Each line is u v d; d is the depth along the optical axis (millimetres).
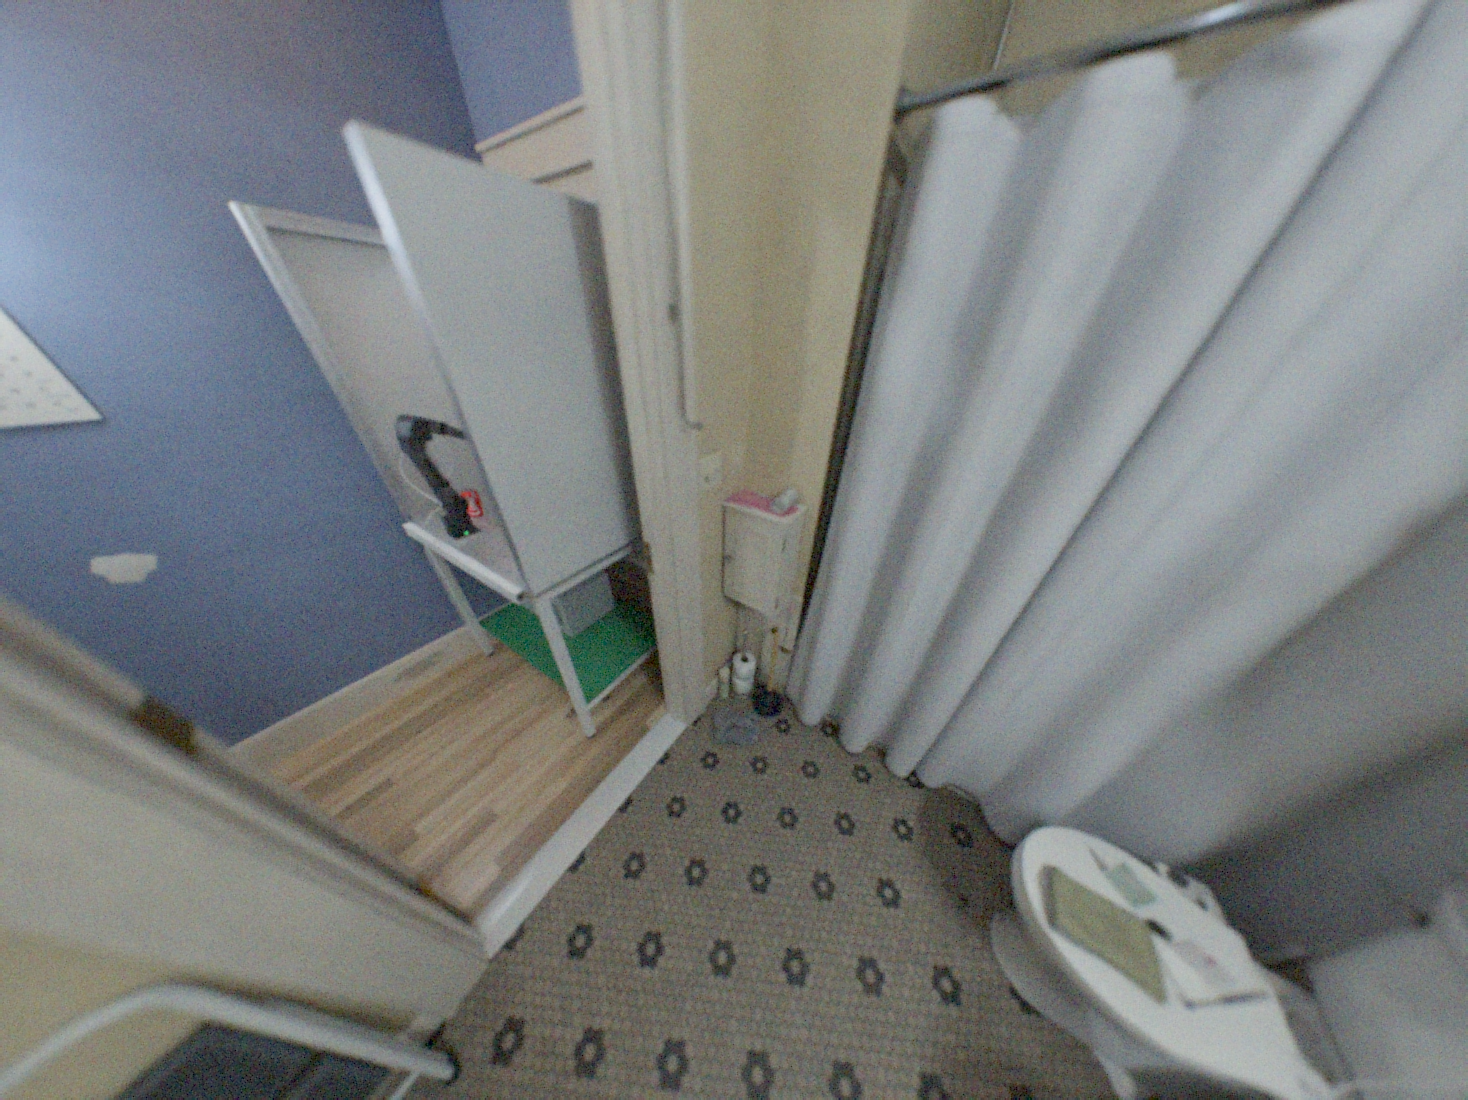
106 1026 447
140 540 1051
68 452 925
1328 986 711
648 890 1165
